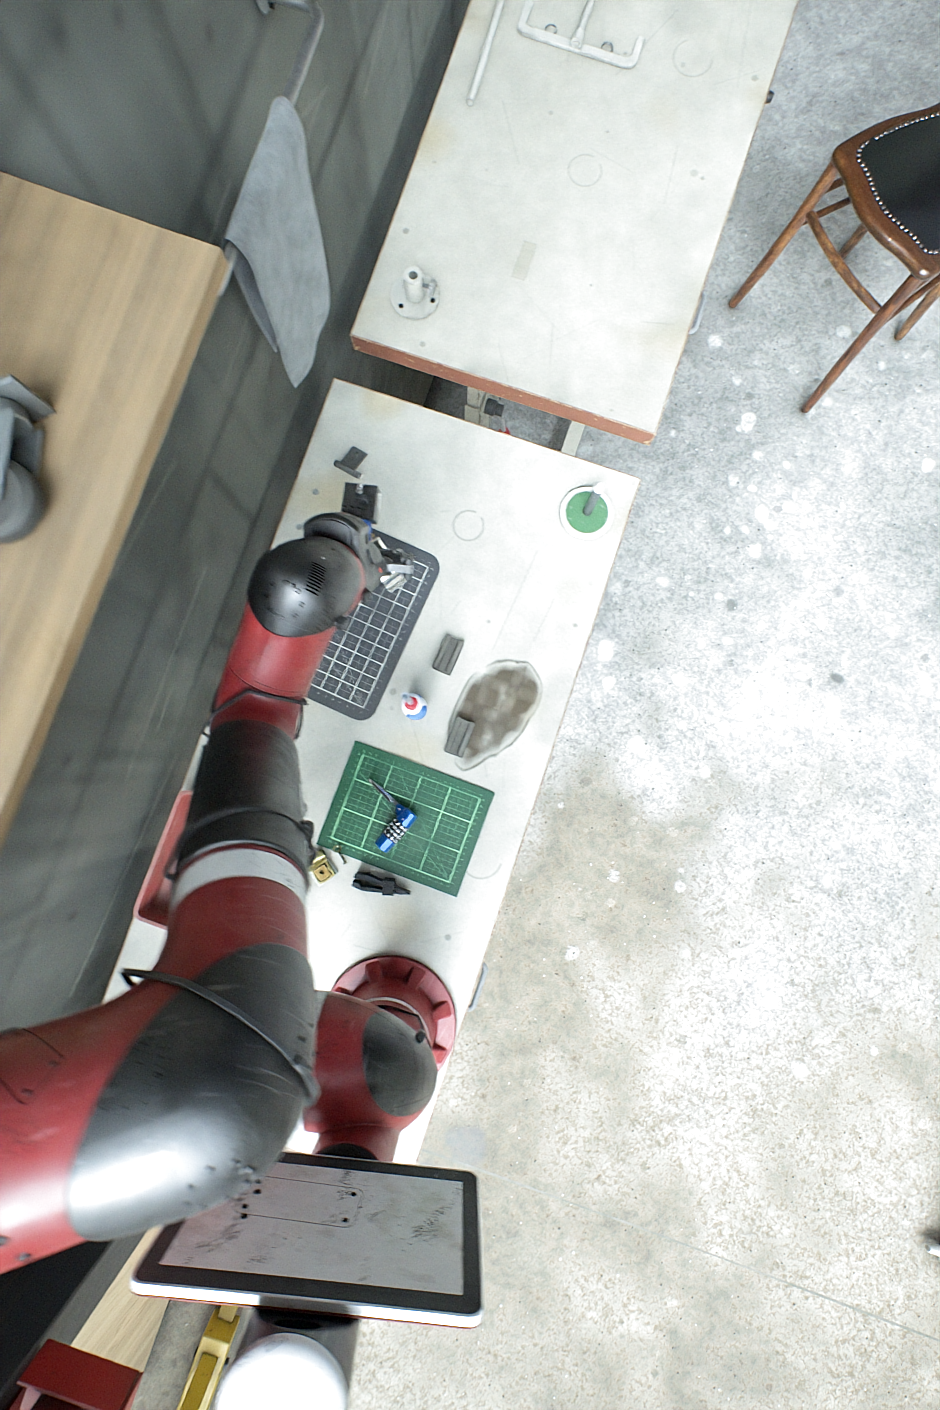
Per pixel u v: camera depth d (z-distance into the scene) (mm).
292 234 721
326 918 1024
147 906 996
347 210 1011
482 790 1038
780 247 1705
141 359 448
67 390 446
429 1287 478
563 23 1147
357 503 776
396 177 1157
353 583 638
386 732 1048
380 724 1049
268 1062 315
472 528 1075
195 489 847
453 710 1051
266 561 587
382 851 1030
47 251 453
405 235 1116
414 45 1058
